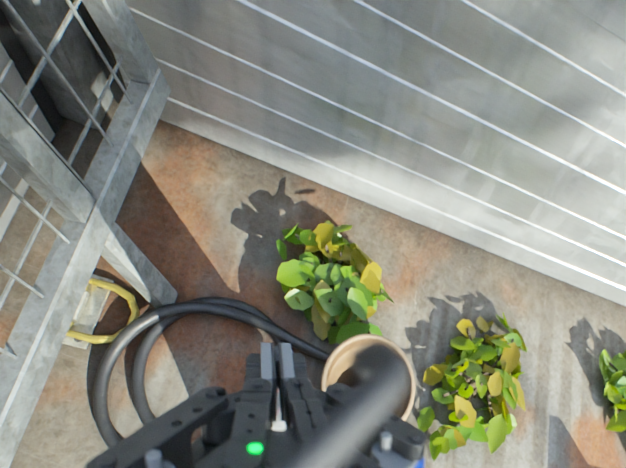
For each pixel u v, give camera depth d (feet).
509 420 2.185
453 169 2.058
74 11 1.271
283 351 0.775
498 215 2.280
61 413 1.610
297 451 0.190
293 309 2.032
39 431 1.573
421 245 2.385
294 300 1.887
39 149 1.192
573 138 1.843
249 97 1.861
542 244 2.431
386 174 2.134
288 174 2.196
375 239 2.288
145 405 1.683
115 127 1.485
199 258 1.932
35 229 1.246
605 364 2.556
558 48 1.546
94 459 0.495
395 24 1.537
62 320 1.315
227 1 1.537
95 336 1.678
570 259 2.511
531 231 2.353
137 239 1.857
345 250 2.077
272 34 1.616
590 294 2.765
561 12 1.449
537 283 2.625
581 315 2.692
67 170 1.281
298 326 2.020
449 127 1.869
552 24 1.483
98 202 1.397
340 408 0.205
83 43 1.709
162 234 1.900
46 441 1.573
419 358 2.209
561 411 2.453
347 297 1.963
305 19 1.564
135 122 1.505
